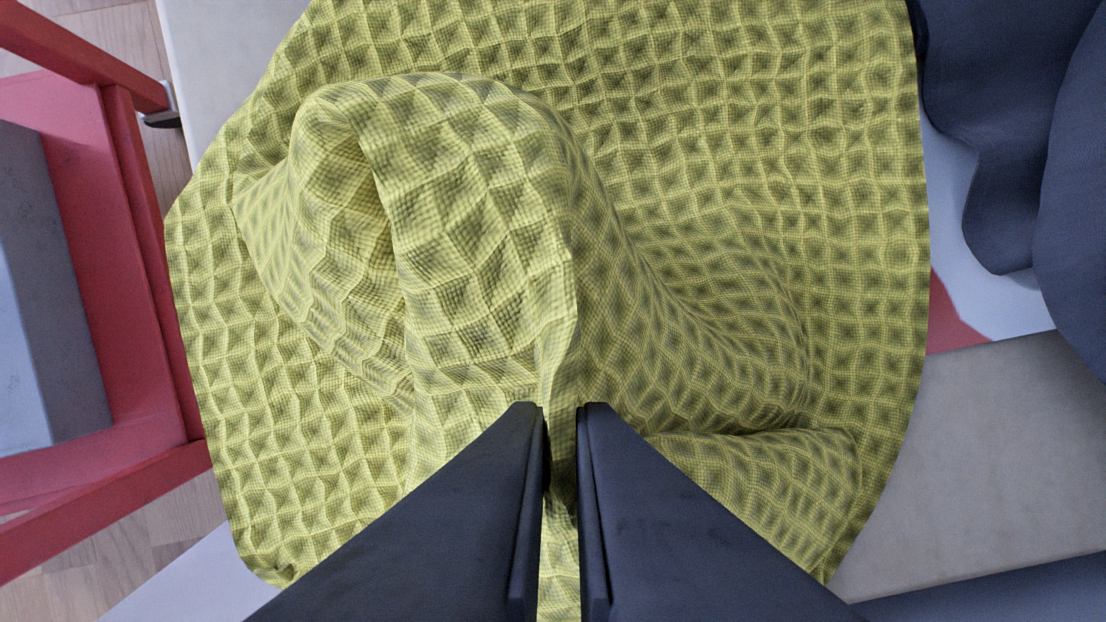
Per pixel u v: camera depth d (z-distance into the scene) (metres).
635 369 0.141
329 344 0.146
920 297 0.201
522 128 0.113
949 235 0.205
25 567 0.506
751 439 0.162
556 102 0.191
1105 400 0.209
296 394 0.197
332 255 0.126
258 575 0.194
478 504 0.073
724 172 0.197
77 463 0.786
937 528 0.208
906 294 0.201
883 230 0.200
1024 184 0.200
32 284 0.709
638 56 0.186
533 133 0.113
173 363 0.804
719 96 0.193
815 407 0.202
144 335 0.786
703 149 0.197
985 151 0.190
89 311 0.784
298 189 0.121
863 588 0.207
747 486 0.146
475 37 0.181
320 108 0.112
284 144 0.181
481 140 0.111
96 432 0.787
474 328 0.115
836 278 0.201
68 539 0.554
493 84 0.121
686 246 0.193
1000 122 0.197
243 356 0.197
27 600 1.003
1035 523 0.209
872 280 0.201
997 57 0.199
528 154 0.111
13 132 0.734
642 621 0.052
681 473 0.084
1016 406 0.208
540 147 0.112
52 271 0.743
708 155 0.197
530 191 0.109
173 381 0.795
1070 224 0.184
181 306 0.196
